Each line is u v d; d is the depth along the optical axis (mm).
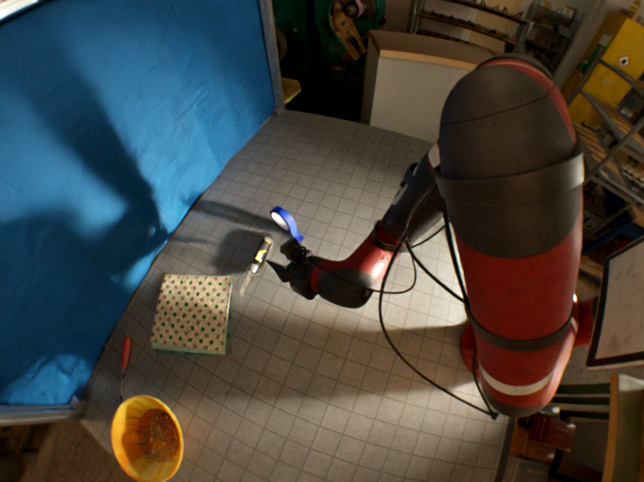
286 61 1899
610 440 364
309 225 826
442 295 687
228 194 909
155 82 528
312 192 904
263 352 610
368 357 602
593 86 1746
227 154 996
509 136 104
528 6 2636
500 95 101
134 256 666
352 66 1944
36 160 308
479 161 123
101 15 303
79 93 347
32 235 336
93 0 269
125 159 536
